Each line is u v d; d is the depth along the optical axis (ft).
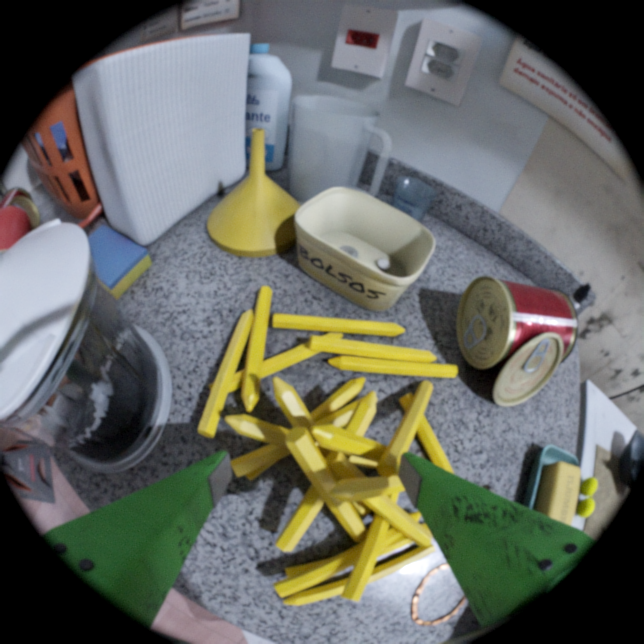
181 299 0.827
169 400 0.644
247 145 1.180
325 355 0.797
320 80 1.012
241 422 0.522
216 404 0.590
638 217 0.544
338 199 0.971
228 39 0.563
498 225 1.104
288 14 0.715
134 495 0.239
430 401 0.761
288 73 0.881
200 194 1.025
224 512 0.532
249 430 0.525
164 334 0.755
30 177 1.275
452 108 0.846
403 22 0.596
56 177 1.232
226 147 1.006
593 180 0.639
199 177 0.958
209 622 1.695
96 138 0.550
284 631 0.356
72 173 0.769
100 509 0.184
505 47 0.473
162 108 0.600
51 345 0.246
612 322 0.955
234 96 0.827
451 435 0.710
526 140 0.752
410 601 0.428
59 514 1.901
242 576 0.443
